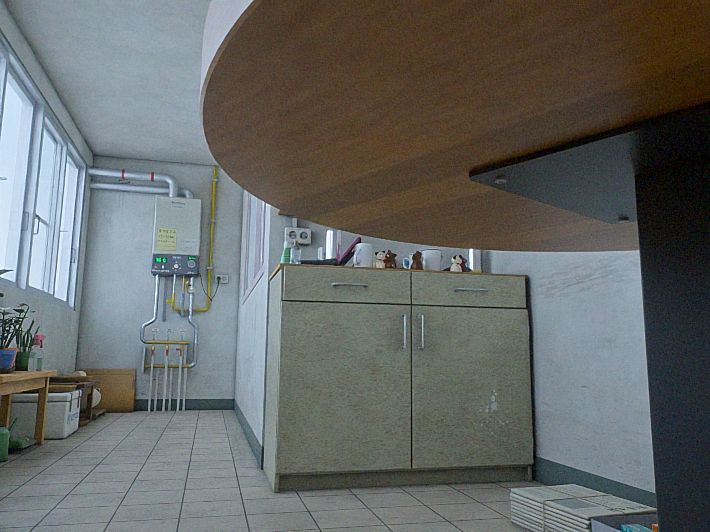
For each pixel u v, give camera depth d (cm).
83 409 444.1
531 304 251.2
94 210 536.6
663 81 38.2
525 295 249.9
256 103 42.2
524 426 240.7
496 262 284.2
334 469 219.7
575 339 219.8
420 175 58.5
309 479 221.8
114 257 534.6
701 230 50.9
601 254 207.5
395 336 233.2
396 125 45.9
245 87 39.7
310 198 67.5
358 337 229.5
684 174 52.5
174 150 527.4
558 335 230.6
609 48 34.2
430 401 232.7
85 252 529.3
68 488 219.3
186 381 533.4
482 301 244.6
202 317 545.3
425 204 69.6
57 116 417.7
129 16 319.0
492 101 41.5
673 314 51.9
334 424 222.2
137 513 185.8
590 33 32.7
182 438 352.2
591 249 97.1
